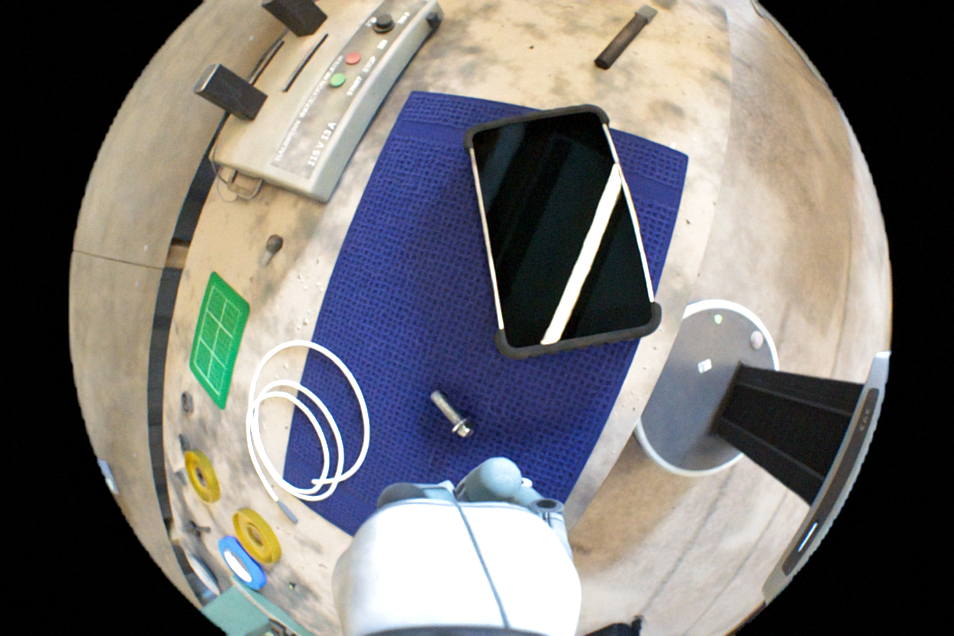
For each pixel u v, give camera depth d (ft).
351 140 1.264
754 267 3.464
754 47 3.352
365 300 1.275
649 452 2.957
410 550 0.227
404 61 1.267
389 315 1.248
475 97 1.245
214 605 0.936
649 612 3.306
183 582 1.492
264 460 1.362
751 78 3.438
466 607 0.180
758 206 3.466
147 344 1.474
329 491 1.245
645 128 1.087
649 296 0.954
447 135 1.248
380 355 1.246
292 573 1.328
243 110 1.101
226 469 1.456
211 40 0.979
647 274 0.953
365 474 1.235
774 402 1.905
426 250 1.232
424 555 0.224
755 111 3.452
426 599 0.184
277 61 1.218
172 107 1.041
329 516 1.267
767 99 3.370
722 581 3.052
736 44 3.472
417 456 1.191
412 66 1.330
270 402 1.376
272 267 1.415
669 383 2.960
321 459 1.286
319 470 1.286
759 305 3.423
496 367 1.150
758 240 3.459
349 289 1.294
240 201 1.521
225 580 1.525
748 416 2.234
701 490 3.420
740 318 2.816
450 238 1.215
